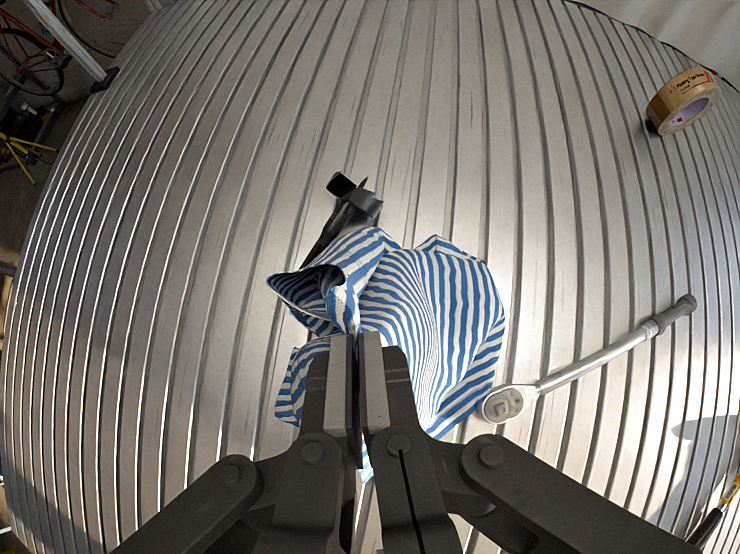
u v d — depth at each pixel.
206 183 0.347
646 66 0.362
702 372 0.248
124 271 0.336
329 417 0.069
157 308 0.319
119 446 0.288
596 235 0.299
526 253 0.300
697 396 0.242
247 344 0.300
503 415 0.250
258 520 0.055
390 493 0.050
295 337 0.298
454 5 0.418
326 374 0.087
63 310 0.327
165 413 0.291
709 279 0.272
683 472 0.222
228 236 0.330
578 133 0.330
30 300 0.338
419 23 0.391
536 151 0.326
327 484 0.053
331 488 0.052
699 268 0.277
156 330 0.320
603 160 0.319
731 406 0.228
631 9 0.352
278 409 0.271
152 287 0.322
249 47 0.405
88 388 0.300
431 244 0.297
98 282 0.331
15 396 0.304
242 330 0.316
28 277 0.349
